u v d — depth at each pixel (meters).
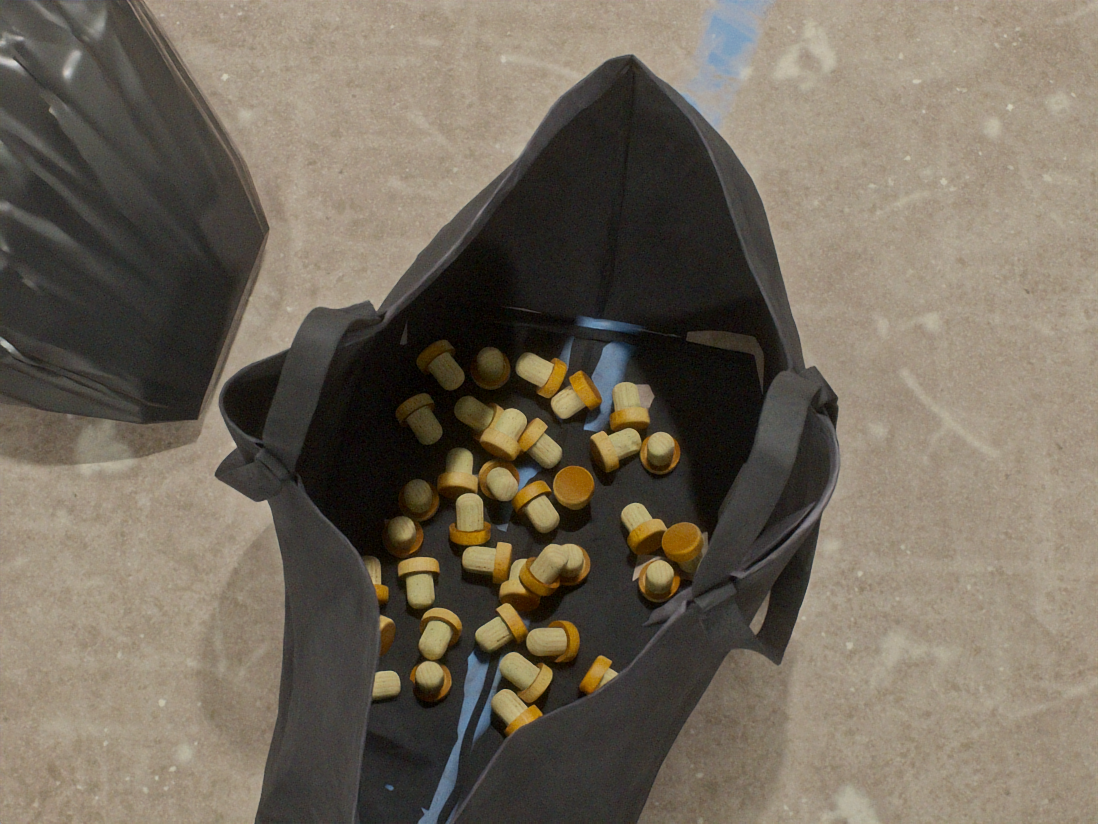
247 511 1.627
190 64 1.748
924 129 1.728
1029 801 1.556
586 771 1.338
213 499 1.630
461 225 1.451
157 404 1.602
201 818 1.554
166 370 1.596
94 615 1.601
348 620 1.355
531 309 1.679
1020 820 1.551
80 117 1.548
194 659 1.591
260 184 1.713
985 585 1.608
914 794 1.558
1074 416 1.650
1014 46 1.753
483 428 1.624
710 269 1.627
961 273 1.688
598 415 1.650
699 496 1.630
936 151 1.722
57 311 1.548
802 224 1.701
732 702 1.580
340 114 1.733
